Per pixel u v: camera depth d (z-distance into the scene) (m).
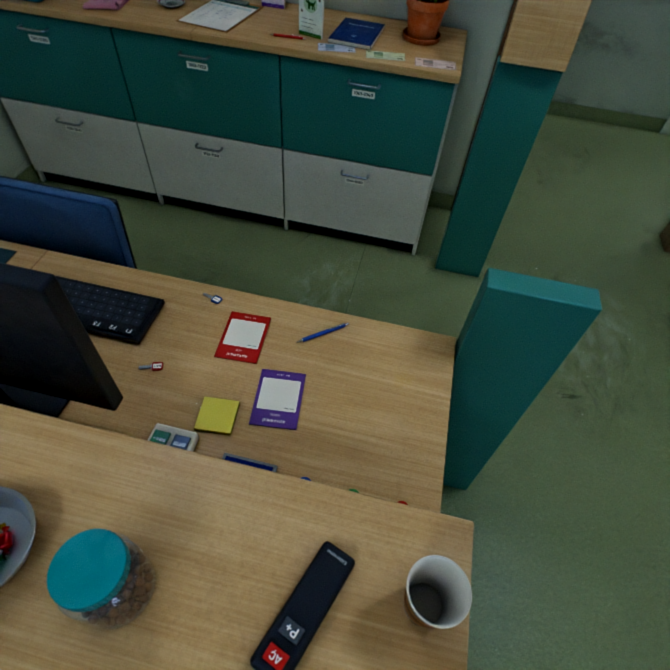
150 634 0.559
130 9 1.931
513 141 1.830
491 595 1.495
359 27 1.920
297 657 0.538
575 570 1.556
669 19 2.928
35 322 0.696
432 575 0.583
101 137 2.310
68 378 0.818
